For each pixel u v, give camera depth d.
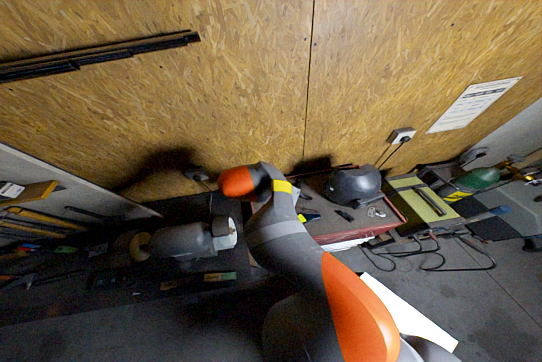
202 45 0.458
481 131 1.019
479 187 1.004
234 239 0.781
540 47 0.609
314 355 0.234
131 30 0.411
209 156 0.847
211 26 0.427
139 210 0.858
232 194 0.451
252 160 0.928
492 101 0.805
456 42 0.550
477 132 1.021
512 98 0.814
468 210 1.464
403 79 0.637
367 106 0.723
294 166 1.043
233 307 1.385
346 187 0.720
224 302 1.413
